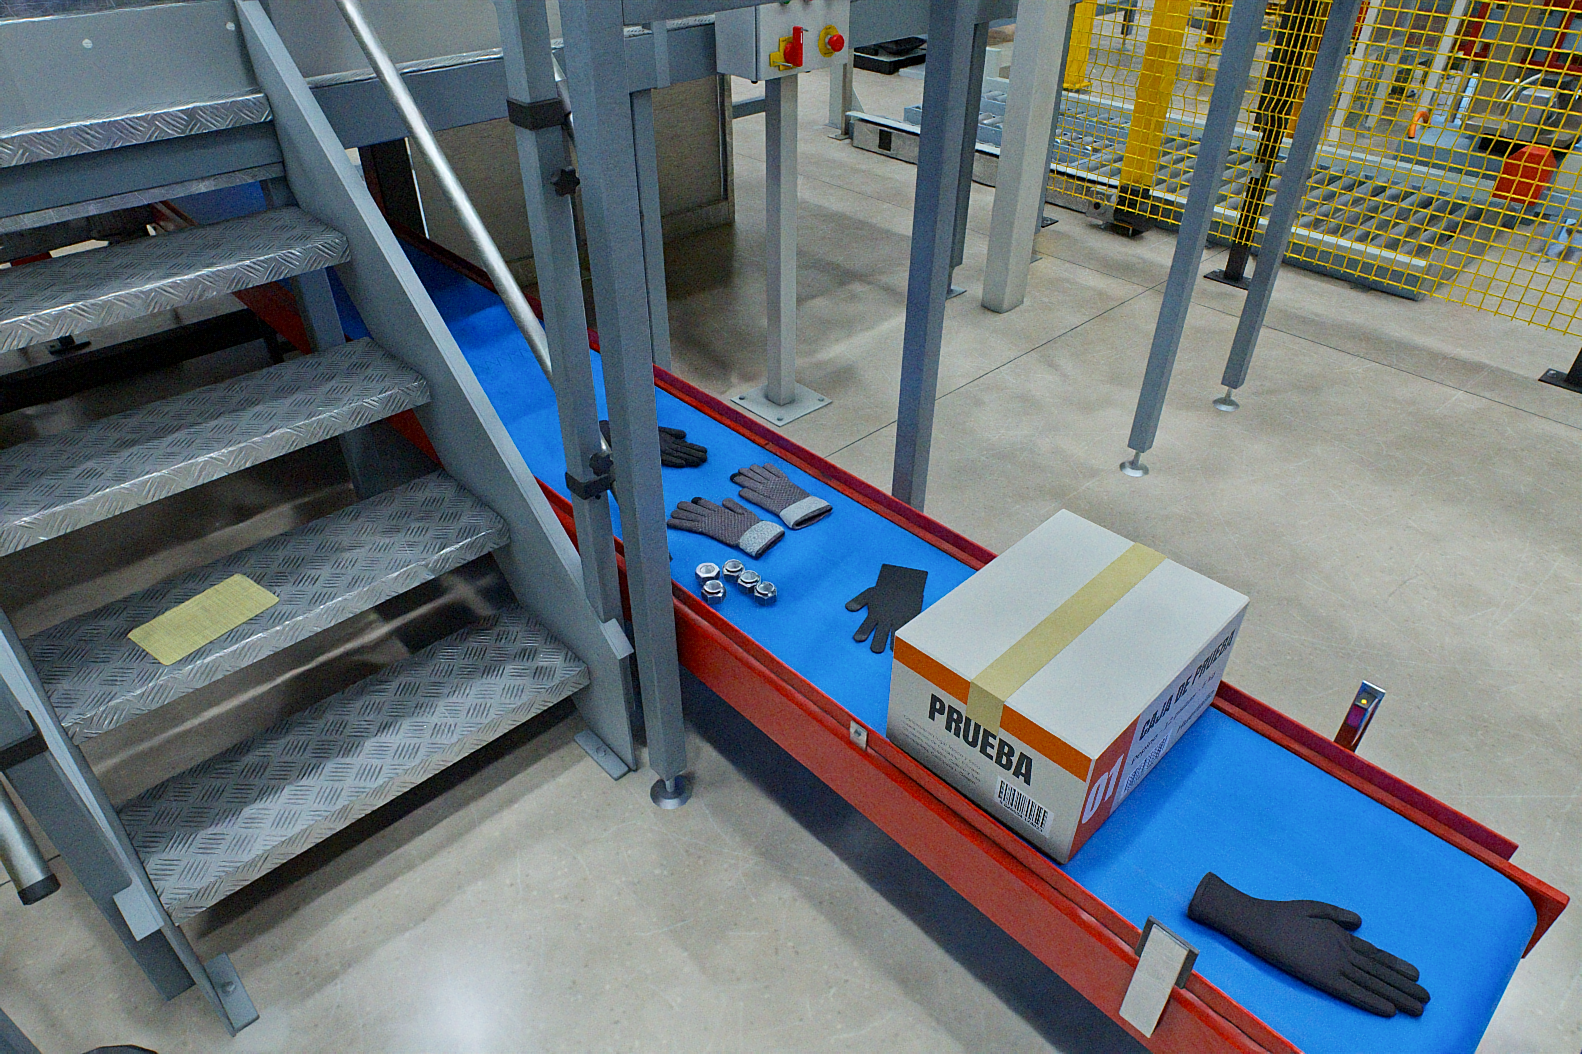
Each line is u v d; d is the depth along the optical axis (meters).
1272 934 1.120
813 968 1.560
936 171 1.553
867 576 1.680
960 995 1.526
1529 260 3.963
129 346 2.962
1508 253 4.023
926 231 1.616
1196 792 1.318
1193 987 1.084
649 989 1.532
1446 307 3.594
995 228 3.399
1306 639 2.174
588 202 1.174
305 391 1.769
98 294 1.596
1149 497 2.612
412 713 1.710
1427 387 3.106
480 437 1.733
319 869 1.700
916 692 1.279
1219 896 1.158
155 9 1.694
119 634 1.562
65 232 3.132
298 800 1.561
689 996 1.523
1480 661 2.121
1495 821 1.790
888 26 2.816
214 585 1.659
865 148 5.139
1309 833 1.267
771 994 1.526
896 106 5.875
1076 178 4.350
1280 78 3.360
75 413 2.940
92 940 1.593
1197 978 1.073
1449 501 2.603
